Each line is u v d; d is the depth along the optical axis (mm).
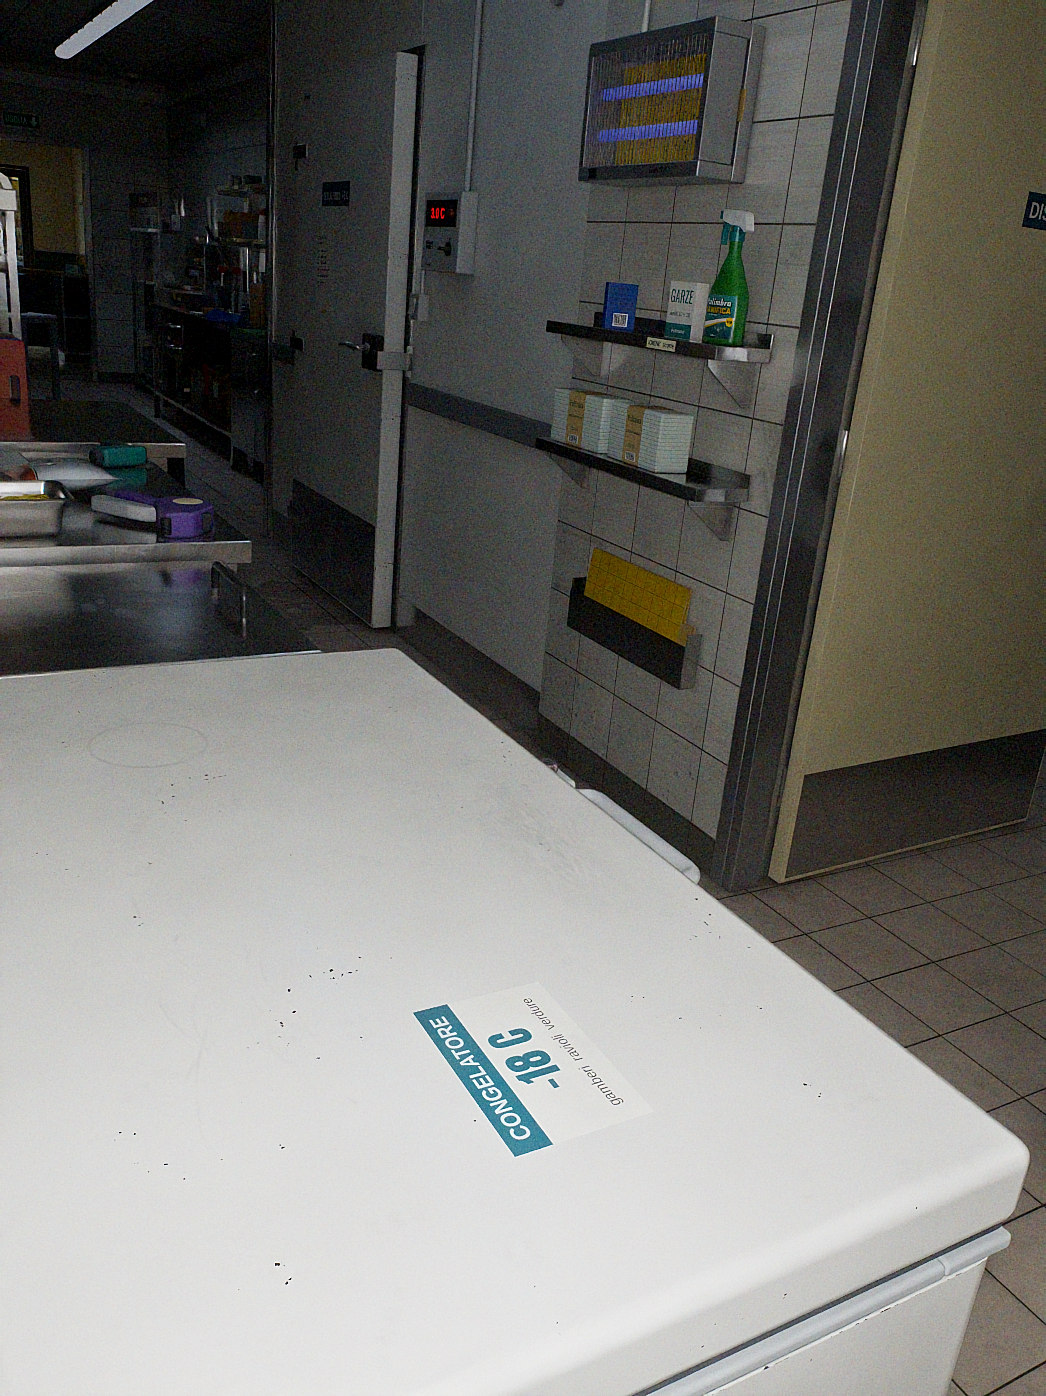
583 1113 707
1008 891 2897
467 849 1018
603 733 3193
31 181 15423
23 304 12818
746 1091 742
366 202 4077
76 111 10463
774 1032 804
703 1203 647
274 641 1545
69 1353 525
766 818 2730
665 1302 584
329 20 4452
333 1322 553
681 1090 737
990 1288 1701
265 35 7828
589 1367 561
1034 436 2723
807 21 2274
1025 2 2251
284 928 873
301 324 4800
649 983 847
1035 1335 1629
